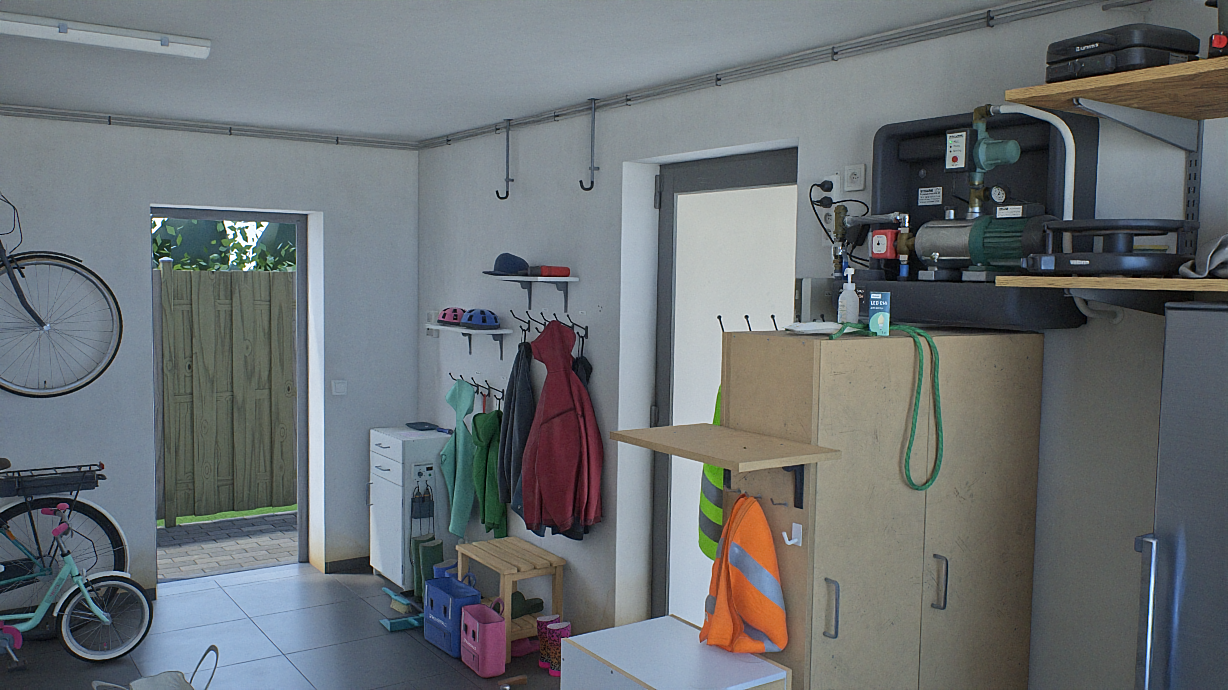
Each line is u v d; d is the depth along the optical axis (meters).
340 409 6.093
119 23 3.294
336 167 5.980
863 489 2.426
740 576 2.406
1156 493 1.954
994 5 2.899
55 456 5.257
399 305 6.259
